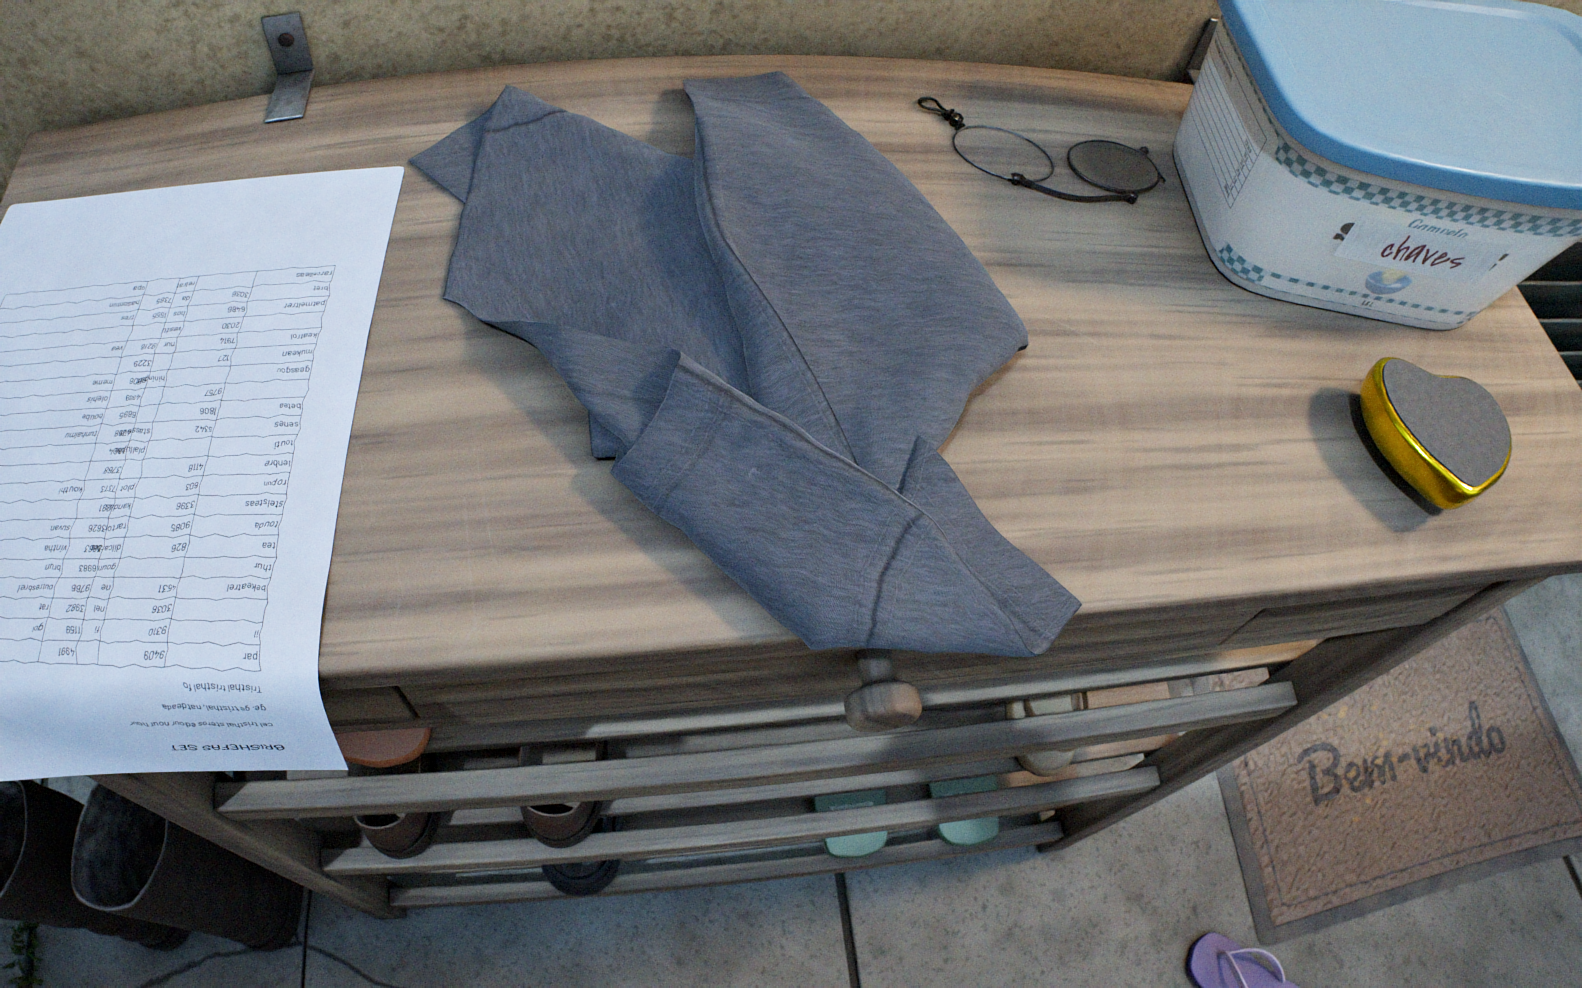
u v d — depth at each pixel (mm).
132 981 967
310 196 408
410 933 1024
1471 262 374
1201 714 617
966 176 437
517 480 353
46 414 353
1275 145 354
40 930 977
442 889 968
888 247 382
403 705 407
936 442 353
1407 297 405
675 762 584
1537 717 1209
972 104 462
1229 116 389
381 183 412
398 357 373
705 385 340
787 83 438
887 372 362
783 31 470
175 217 401
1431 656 1239
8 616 313
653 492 338
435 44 449
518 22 445
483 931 1032
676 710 597
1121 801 902
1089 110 470
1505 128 344
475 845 767
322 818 765
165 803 512
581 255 393
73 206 403
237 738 335
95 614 317
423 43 447
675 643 332
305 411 359
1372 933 1076
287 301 382
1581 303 840
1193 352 402
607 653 330
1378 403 370
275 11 411
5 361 362
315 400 362
